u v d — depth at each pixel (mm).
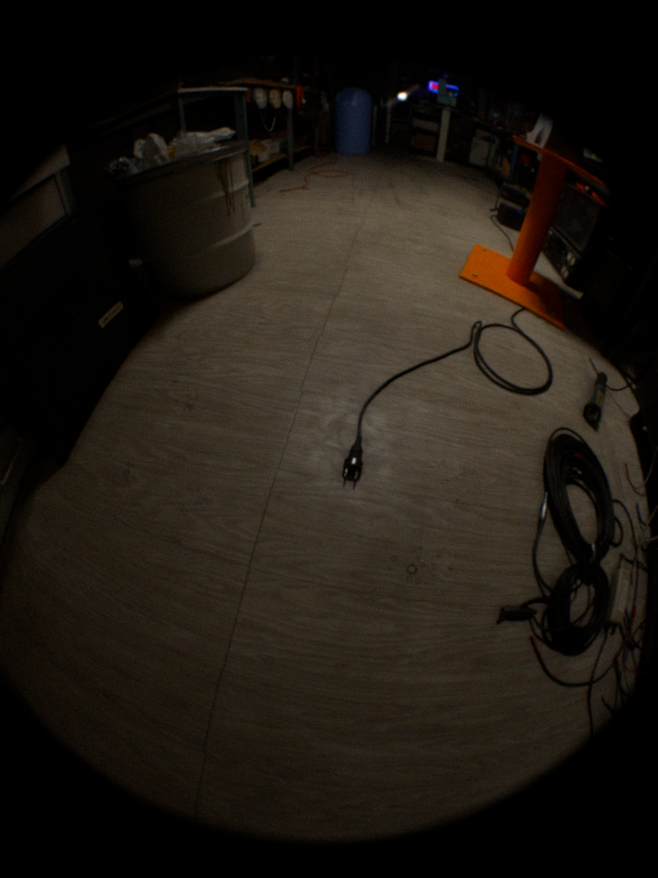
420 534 538
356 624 463
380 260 1006
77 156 639
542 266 1144
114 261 643
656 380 491
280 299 872
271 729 365
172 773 286
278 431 644
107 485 579
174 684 395
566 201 891
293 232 1139
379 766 322
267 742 351
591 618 412
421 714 374
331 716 381
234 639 447
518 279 958
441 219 1315
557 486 549
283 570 509
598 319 837
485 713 358
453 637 443
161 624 450
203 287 873
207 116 1320
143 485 582
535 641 418
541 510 539
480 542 526
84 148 639
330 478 593
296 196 1452
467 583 490
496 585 483
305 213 1274
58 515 538
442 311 856
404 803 263
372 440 633
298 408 672
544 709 335
